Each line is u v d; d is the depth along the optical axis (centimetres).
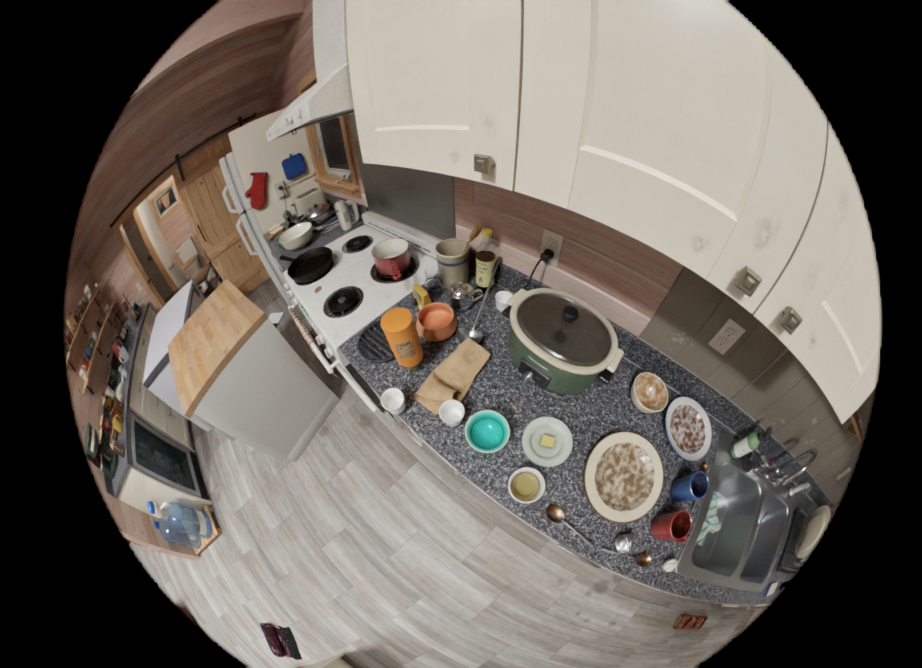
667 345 62.8
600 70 15.4
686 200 18.6
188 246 249.1
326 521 103.5
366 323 87.2
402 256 98.9
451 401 62.4
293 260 108.1
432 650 50.7
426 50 24.0
